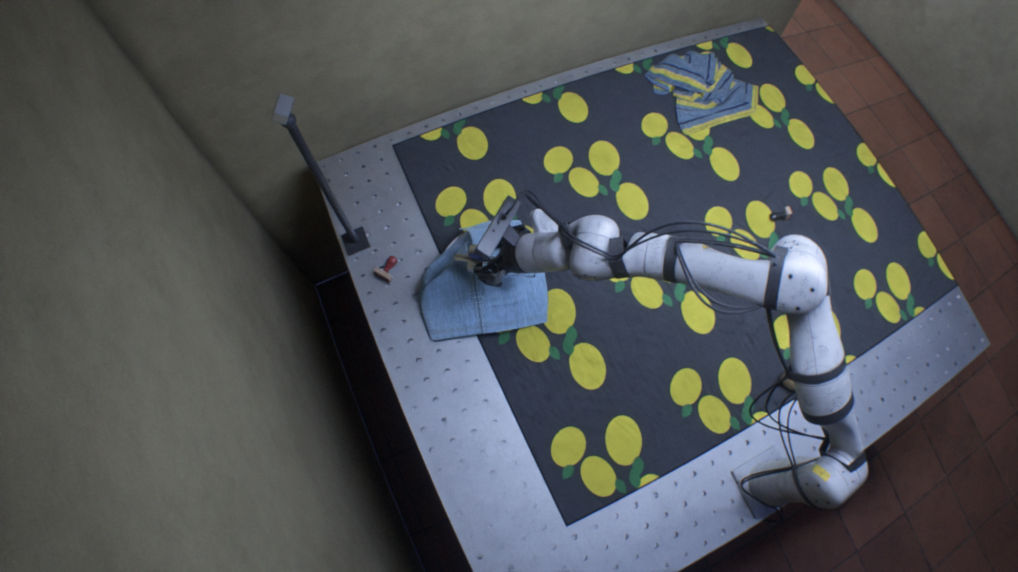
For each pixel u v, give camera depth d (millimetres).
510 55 1492
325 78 1264
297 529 935
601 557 1085
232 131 1263
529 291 1238
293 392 1305
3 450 347
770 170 1438
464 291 1212
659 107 1500
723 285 754
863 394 1219
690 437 1179
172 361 740
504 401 1200
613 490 1136
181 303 851
